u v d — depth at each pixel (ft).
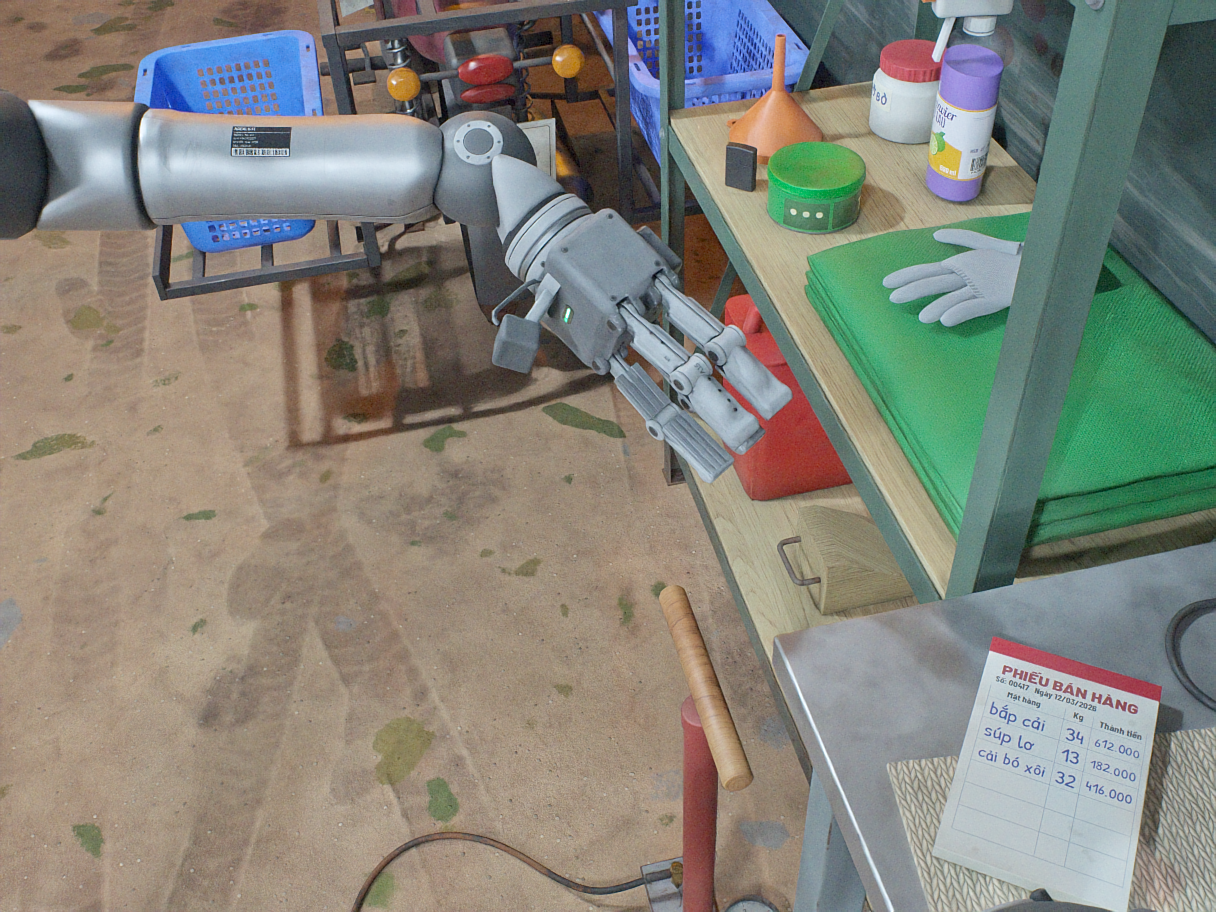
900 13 5.956
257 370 7.837
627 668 5.958
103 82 11.132
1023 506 2.892
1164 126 4.110
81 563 6.635
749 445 2.523
